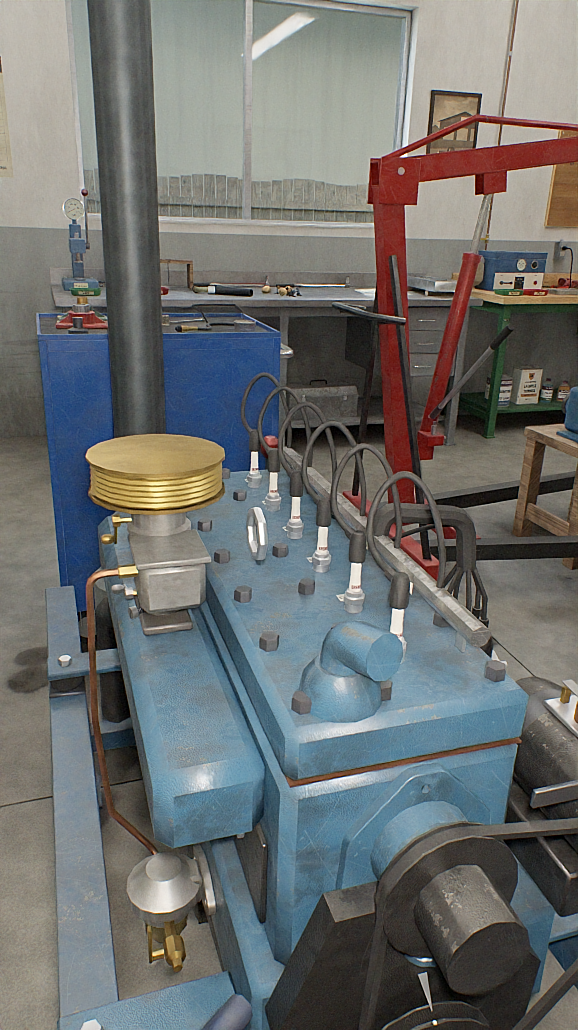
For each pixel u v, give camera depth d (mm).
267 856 697
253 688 703
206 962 1443
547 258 5330
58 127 4150
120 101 1488
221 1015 627
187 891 847
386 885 613
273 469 1032
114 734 1769
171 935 824
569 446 3040
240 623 765
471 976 579
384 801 649
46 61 4031
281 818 645
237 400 2263
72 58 4137
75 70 4160
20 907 1544
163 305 3901
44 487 3840
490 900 586
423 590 772
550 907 781
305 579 832
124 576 781
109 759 1958
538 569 3115
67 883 932
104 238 1602
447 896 592
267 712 659
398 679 678
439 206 4957
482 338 5399
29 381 4568
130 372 1679
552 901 787
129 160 1526
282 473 1212
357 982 673
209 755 666
